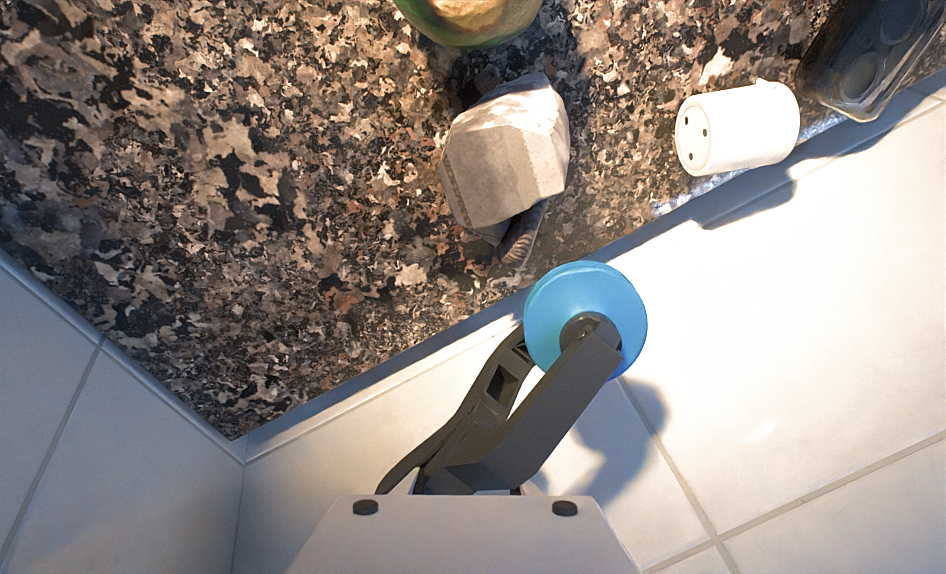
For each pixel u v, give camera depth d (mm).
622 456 320
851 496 259
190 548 360
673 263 406
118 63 279
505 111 266
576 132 354
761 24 340
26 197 305
